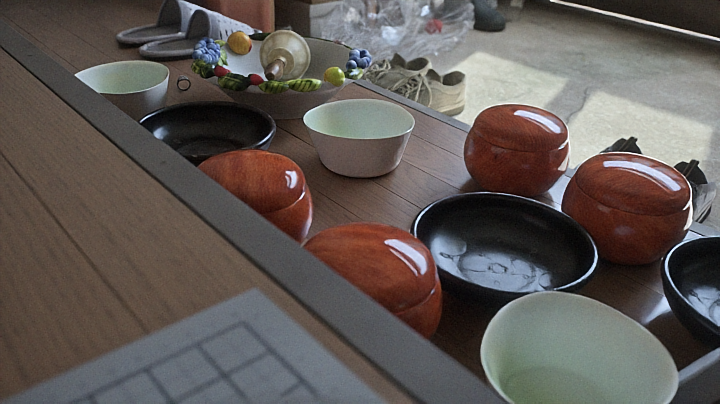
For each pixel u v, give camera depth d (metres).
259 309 0.325
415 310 0.481
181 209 0.413
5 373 0.285
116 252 0.369
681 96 1.637
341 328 0.318
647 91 1.659
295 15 1.911
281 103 0.919
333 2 1.885
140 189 0.433
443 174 0.831
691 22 2.159
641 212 0.615
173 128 0.858
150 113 0.831
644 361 0.477
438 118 0.992
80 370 0.284
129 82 0.977
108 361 0.289
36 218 0.396
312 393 0.278
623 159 0.660
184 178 0.447
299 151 0.872
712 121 1.495
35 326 0.312
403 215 0.737
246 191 0.584
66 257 0.362
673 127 1.452
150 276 0.350
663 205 0.614
